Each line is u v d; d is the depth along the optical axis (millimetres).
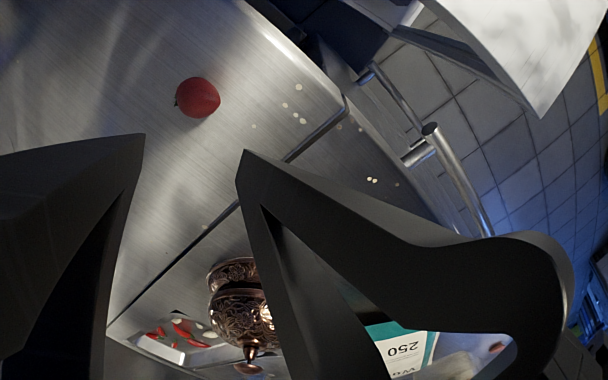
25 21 97
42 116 151
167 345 536
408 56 867
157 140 167
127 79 139
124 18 114
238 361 449
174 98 149
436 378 554
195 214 208
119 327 414
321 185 50
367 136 161
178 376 545
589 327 2086
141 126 161
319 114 154
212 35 126
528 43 177
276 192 57
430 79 912
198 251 237
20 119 150
